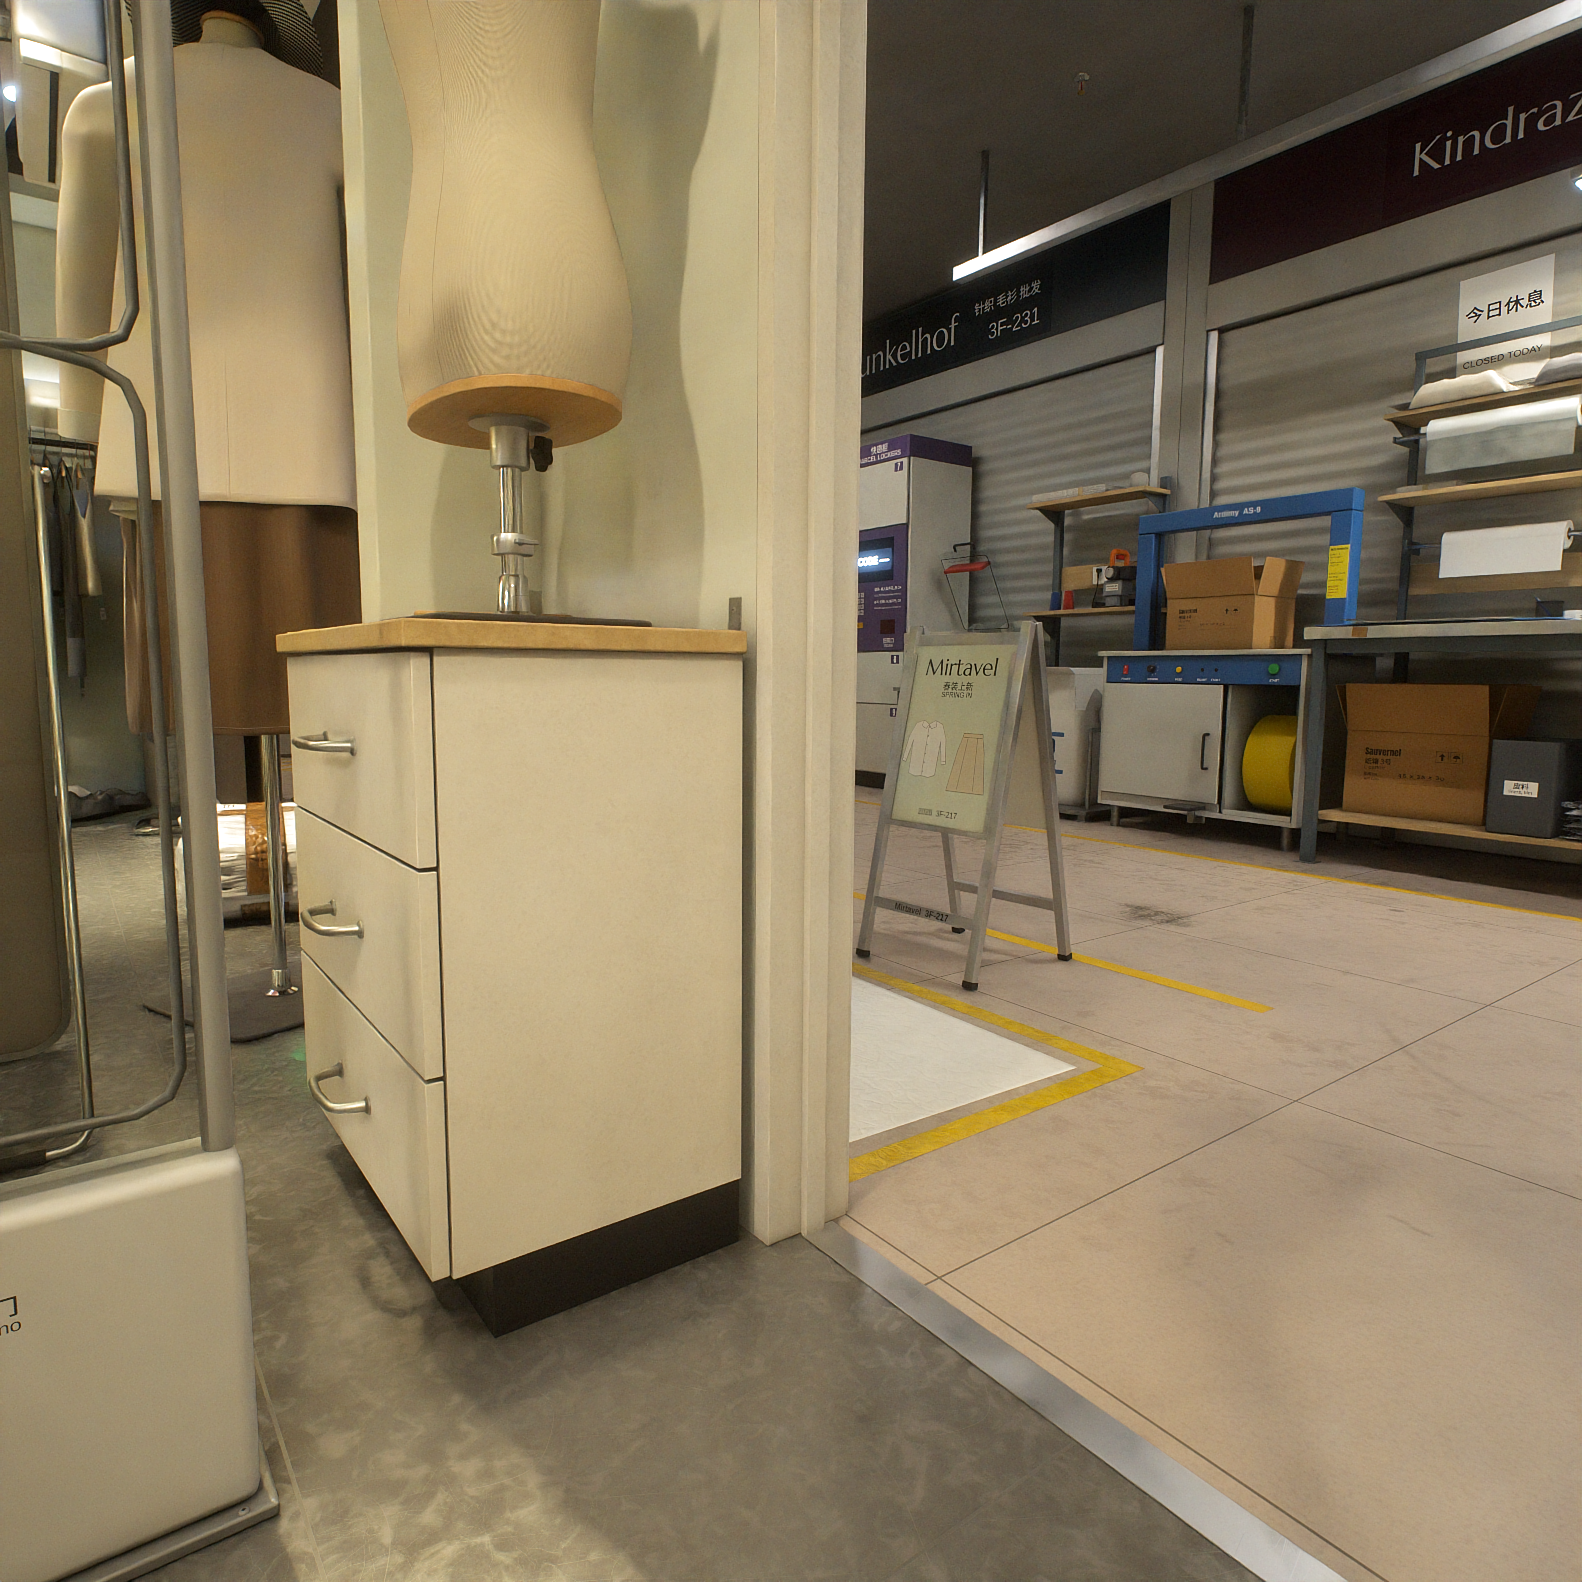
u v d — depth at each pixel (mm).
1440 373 3904
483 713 944
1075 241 5169
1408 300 3979
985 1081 1667
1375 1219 1253
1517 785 3162
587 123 1043
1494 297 3745
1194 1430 900
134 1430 742
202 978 763
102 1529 736
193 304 1787
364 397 1437
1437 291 3899
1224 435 4620
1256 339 4481
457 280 984
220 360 1791
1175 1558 769
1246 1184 1336
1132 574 4826
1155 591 4532
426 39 1004
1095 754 4804
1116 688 4395
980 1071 1708
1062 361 5258
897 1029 1907
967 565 5464
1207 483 4679
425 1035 943
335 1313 1053
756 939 1162
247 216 1805
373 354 1409
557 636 970
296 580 1858
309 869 1315
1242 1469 856
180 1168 753
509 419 1096
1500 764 3196
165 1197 740
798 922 1162
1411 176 3918
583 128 1033
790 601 1112
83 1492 727
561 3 986
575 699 998
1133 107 4030
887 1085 1647
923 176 4603
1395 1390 952
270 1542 776
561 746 994
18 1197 709
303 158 1830
